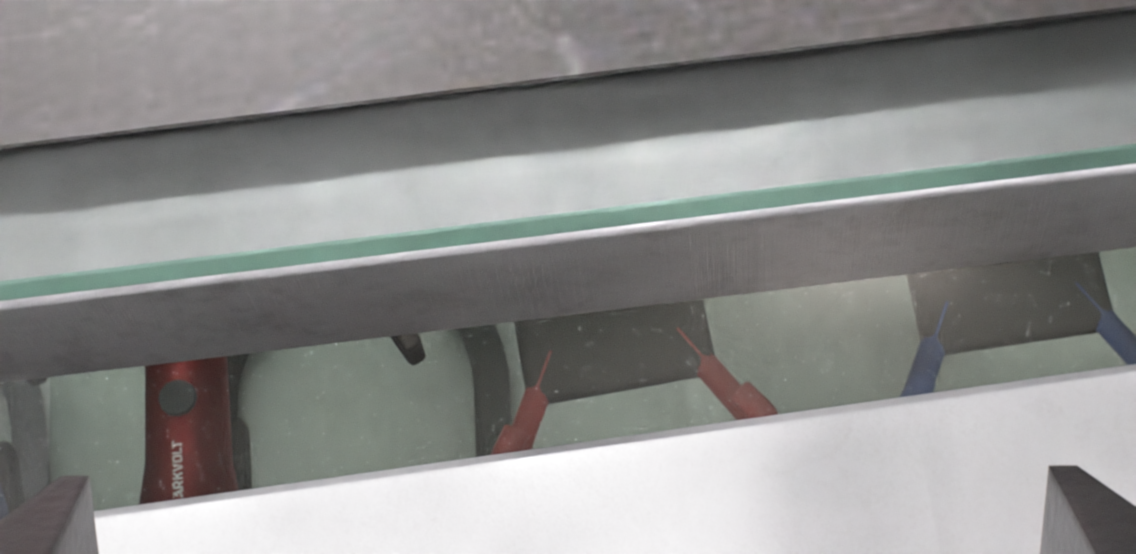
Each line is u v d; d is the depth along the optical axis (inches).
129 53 10.95
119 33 11.00
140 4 11.06
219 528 10.80
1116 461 10.59
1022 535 10.48
